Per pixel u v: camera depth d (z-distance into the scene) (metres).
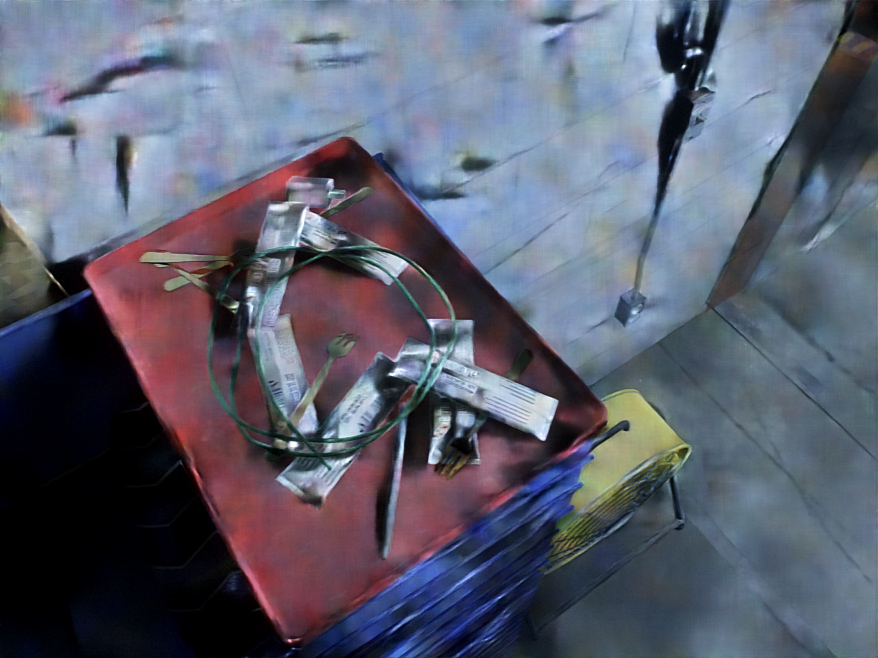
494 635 1.435
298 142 0.869
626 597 1.928
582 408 0.644
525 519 0.764
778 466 2.110
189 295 0.730
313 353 0.687
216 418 0.653
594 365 2.156
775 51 1.398
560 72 1.062
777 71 1.464
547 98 1.089
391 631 0.788
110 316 0.709
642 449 1.529
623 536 2.017
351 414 0.630
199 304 0.724
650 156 1.412
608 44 1.080
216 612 0.711
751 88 1.452
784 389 2.245
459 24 0.882
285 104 0.818
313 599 0.564
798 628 1.869
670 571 1.960
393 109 0.920
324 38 0.784
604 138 1.265
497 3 0.893
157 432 0.829
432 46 0.882
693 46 1.218
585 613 1.910
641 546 1.949
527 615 1.803
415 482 0.612
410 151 0.997
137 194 0.790
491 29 0.919
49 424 0.849
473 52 0.930
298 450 0.624
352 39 0.807
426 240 0.757
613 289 1.804
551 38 0.997
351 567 0.576
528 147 1.152
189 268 0.749
